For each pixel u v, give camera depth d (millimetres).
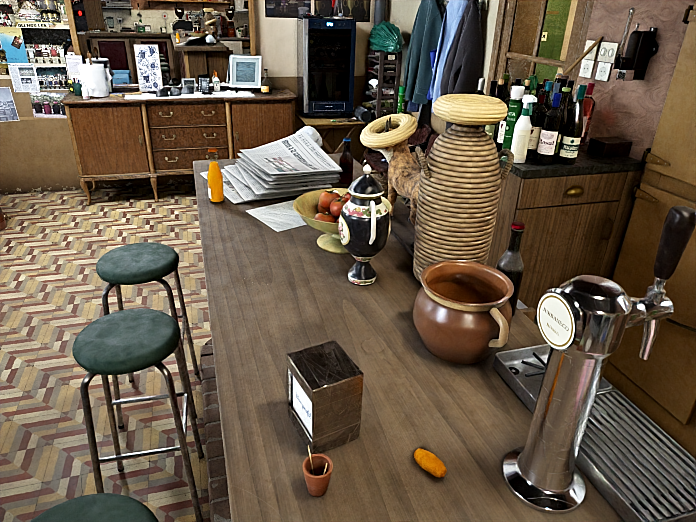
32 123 4699
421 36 4240
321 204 1514
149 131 4555
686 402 2225
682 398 2242
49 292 3319
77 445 2208
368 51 5281
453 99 1136
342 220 1265
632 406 918
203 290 3400
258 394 961
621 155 2427
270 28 4923
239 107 4661
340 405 816
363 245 1259
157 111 4515
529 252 2392
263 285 1325
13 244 3927
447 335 1002
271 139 4867
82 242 3995
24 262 3674
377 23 5071
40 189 4962
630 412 924
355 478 799
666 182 2238
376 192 1226
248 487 778
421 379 1013
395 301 1274
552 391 706
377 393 974
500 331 965
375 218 1208
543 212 2312
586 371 668
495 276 1090
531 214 2297
